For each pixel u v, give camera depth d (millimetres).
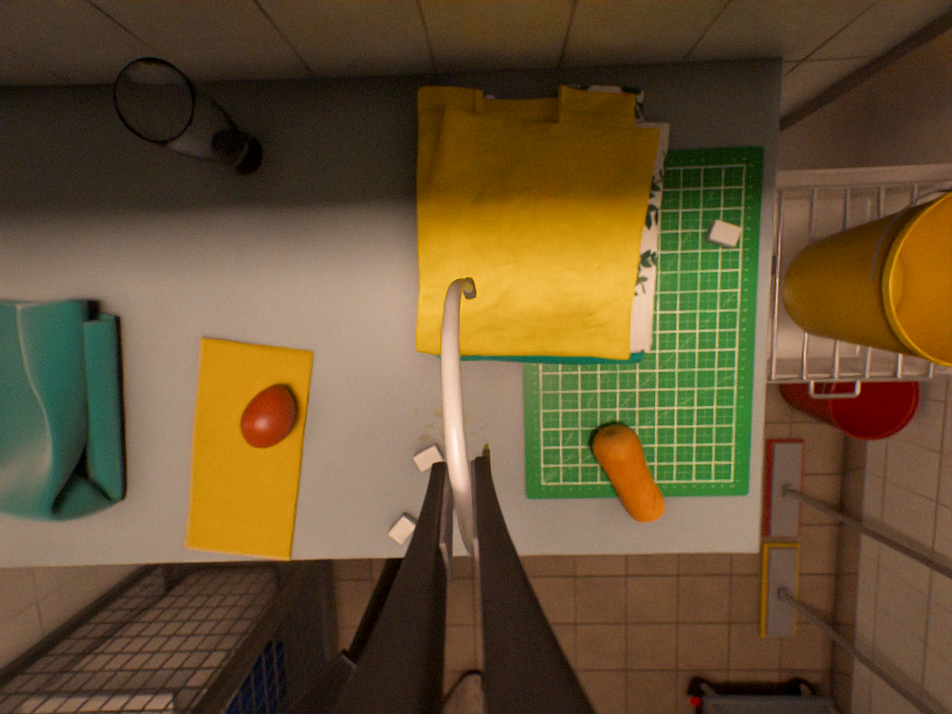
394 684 53
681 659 1541
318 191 493
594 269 469
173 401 525
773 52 458
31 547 550
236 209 497
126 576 1310
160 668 986
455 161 448
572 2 372
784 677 1541
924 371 876
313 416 524
